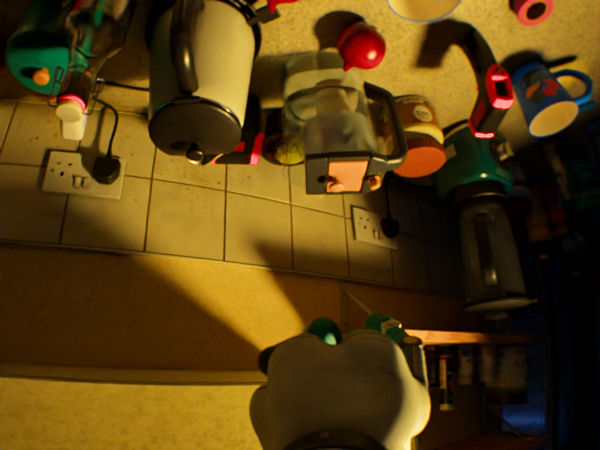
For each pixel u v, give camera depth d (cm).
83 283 53.2
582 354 144.4
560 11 26.4
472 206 56.4
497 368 74.8
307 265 68.1
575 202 52.9
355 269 72.6
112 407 23.7
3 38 37.4
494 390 75.1
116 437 23.4
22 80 33.3
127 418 23.9
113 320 54.1
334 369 14.9
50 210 52.0
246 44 36.4
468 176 54.9
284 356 16.4
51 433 21.8
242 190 65.5
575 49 30.8
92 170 54.6
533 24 28.3
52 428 21.9
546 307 115.0
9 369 27.9
